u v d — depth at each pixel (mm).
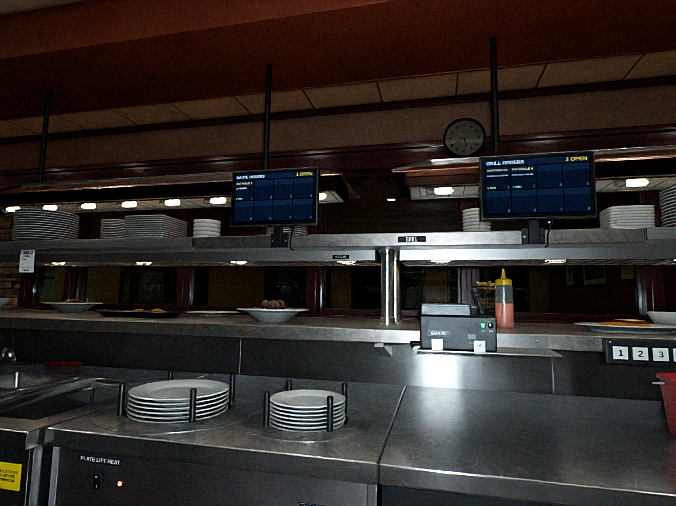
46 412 1443
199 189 1924
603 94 3259
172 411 1105
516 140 3318
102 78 2269
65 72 2214
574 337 1220
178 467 952
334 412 1047
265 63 2099
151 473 966
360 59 2051
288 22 1784
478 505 802
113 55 2050
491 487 778
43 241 1872
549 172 1347
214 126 4035
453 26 1793
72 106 2613
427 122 3556
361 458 853
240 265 2110
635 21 1743
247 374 1754
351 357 1662
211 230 2117
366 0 1669
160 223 2065
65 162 4404
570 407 1293
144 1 1926
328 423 1010
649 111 3170
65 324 1635
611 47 1923
